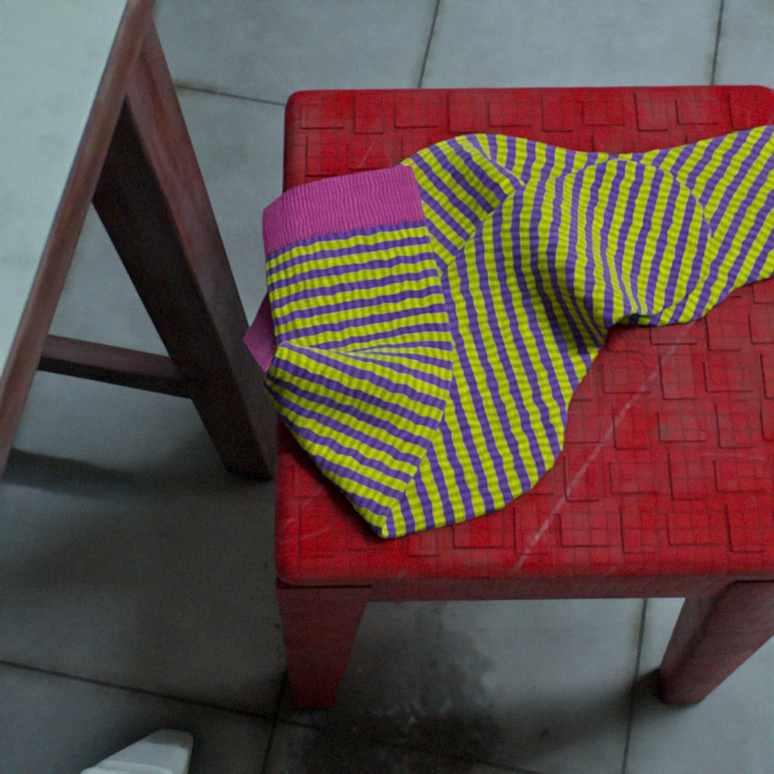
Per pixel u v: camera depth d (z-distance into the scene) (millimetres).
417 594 669
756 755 1012
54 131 367
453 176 678
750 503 624
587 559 616
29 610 1054
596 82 1242
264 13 1272
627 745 1015
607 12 1272
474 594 671
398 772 1008
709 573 620
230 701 1028
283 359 605
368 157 695
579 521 621
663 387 646
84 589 1061
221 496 1090
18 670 1037
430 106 707
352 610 686
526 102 708
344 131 702
